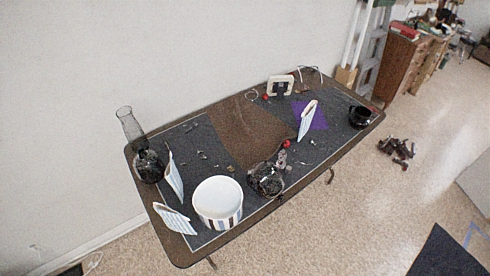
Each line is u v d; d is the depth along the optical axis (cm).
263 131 93.1
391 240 122.8
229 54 101.0
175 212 53.6
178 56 85.7
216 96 112.6
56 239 95.5
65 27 52.2
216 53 96.2
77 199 92.3
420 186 150.9
